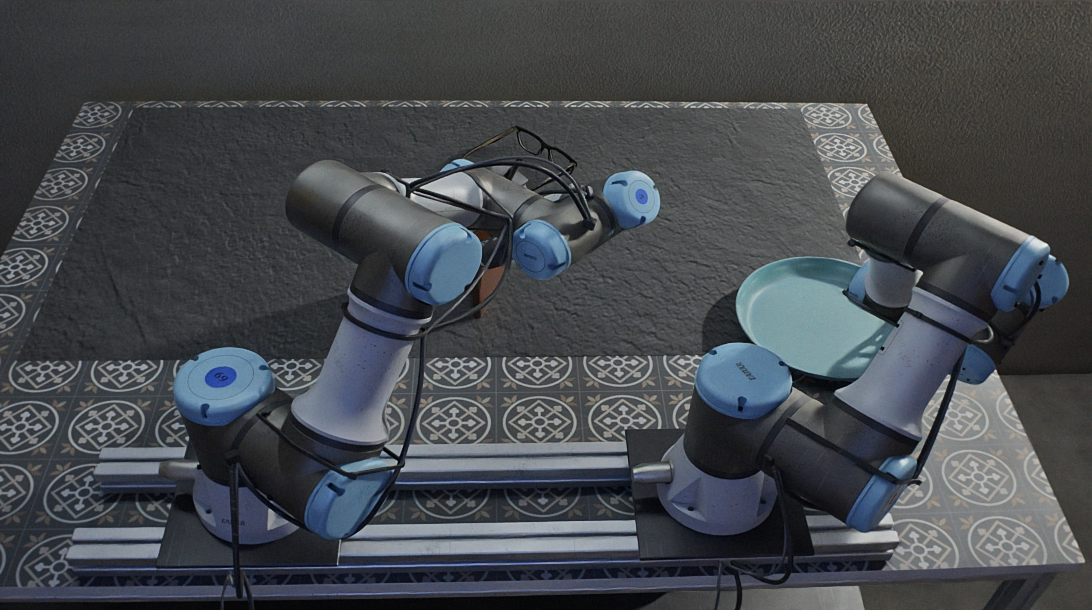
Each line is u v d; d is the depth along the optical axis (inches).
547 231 40.11
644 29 70.93
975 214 36.59
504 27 70.32
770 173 65.02
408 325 34.67
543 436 48.79
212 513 41.76
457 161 43.43
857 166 66.02
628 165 65.07
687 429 41.33
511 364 52.13
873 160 66.59
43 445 47.20
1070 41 72.97
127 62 70.79
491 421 49.35
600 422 49.55
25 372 50.47
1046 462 92.98
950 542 45.14
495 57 72.03
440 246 33.03
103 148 64.55
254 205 60.77
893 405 36.57
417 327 35.18
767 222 61.34
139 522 44.37
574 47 71.73
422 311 34.62
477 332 53.68
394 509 45.43
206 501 41.85
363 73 72.46
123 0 67.33
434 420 49.26
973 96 76.21
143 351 51.80
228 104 68.68
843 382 52.04
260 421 36.81
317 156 64.60
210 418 36.85
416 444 48.15
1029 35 72.48
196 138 65.62
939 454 48.80
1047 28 72.11
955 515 46.22
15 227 81.16
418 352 52.47
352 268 56.98
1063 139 79.54
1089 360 99.85
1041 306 43.40
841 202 63.13
